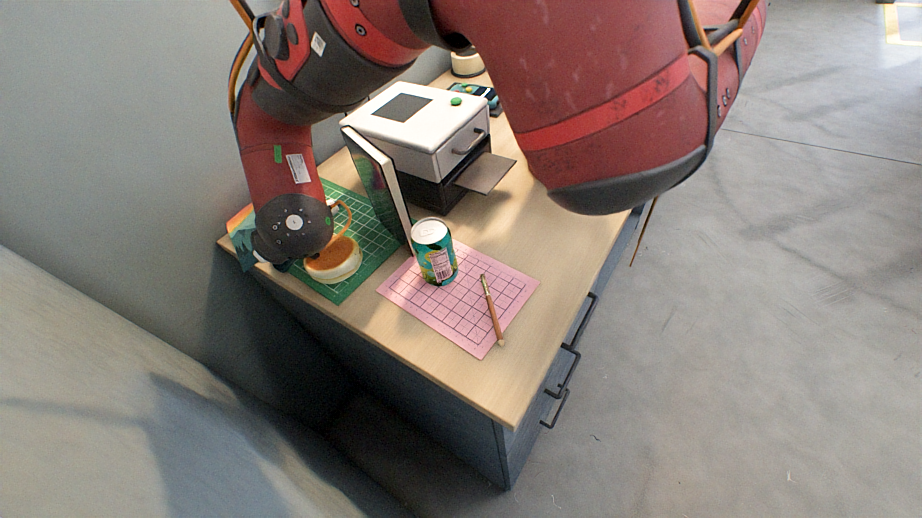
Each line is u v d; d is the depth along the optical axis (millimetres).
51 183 552
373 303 631
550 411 1340
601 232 677
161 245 705
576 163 198
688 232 1809
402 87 791
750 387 1315
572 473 1207
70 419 238
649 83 172
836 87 2476
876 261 1586
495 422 551
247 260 736
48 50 503
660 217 1895
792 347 1390
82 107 550
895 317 1419
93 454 221
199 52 644
